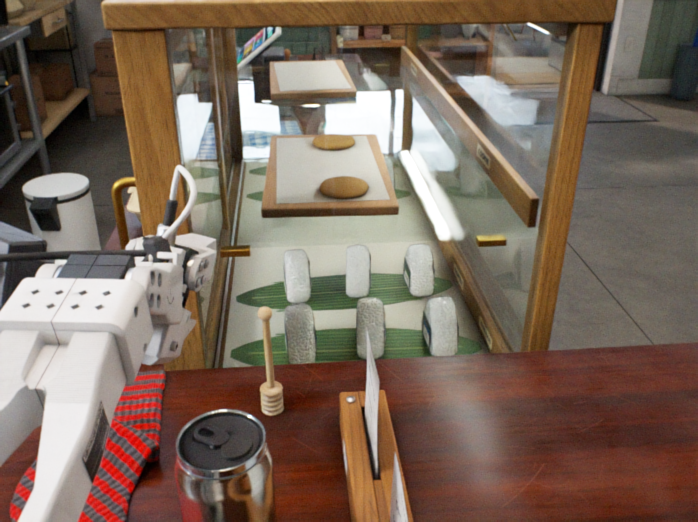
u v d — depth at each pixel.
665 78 5.783
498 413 0.622
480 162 0.876
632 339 2.583
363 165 0.847
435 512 0.522
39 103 4.180
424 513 0.521
